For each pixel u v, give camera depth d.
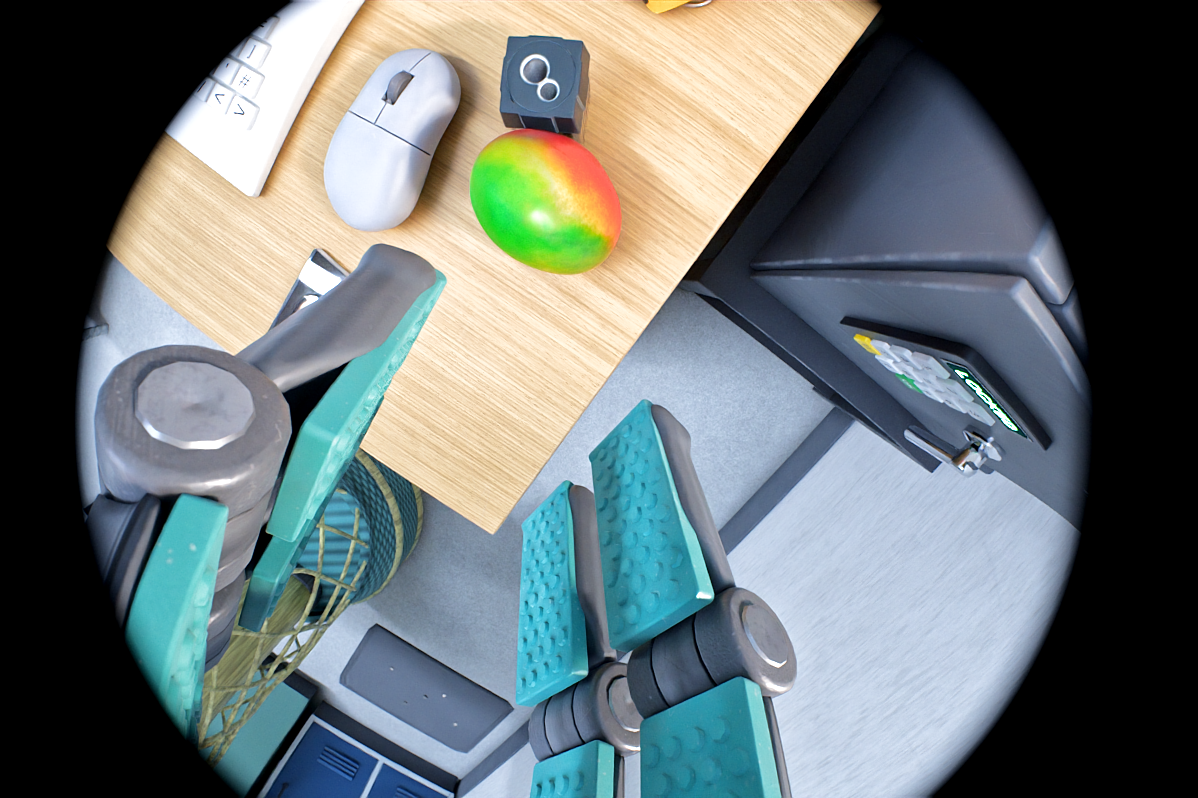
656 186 0.253
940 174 0.235
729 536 1.083
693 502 0.074
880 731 0.487
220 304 0.301
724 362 1.009
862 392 0.589
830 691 0.592
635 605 0.068
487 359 0.296
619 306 0.277
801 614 0.737
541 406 0.302
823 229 0.375
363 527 0.961
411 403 0.311
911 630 0.540
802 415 1.029
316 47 0.226
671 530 0.069
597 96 0.240
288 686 1.401
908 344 0.289
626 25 0.226
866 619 0.615
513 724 1.460
